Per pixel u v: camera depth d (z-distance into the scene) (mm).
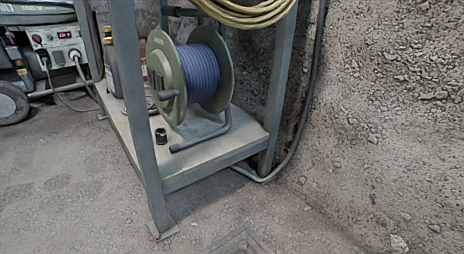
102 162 862
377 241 557
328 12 532
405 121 478
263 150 754
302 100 689
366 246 575
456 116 406
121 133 683
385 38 444
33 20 1010
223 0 314
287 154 756
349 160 599
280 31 545
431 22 384
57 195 708
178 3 1634
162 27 1122
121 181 782
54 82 1616
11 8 949
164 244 590
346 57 532
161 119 759
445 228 455
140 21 2220
